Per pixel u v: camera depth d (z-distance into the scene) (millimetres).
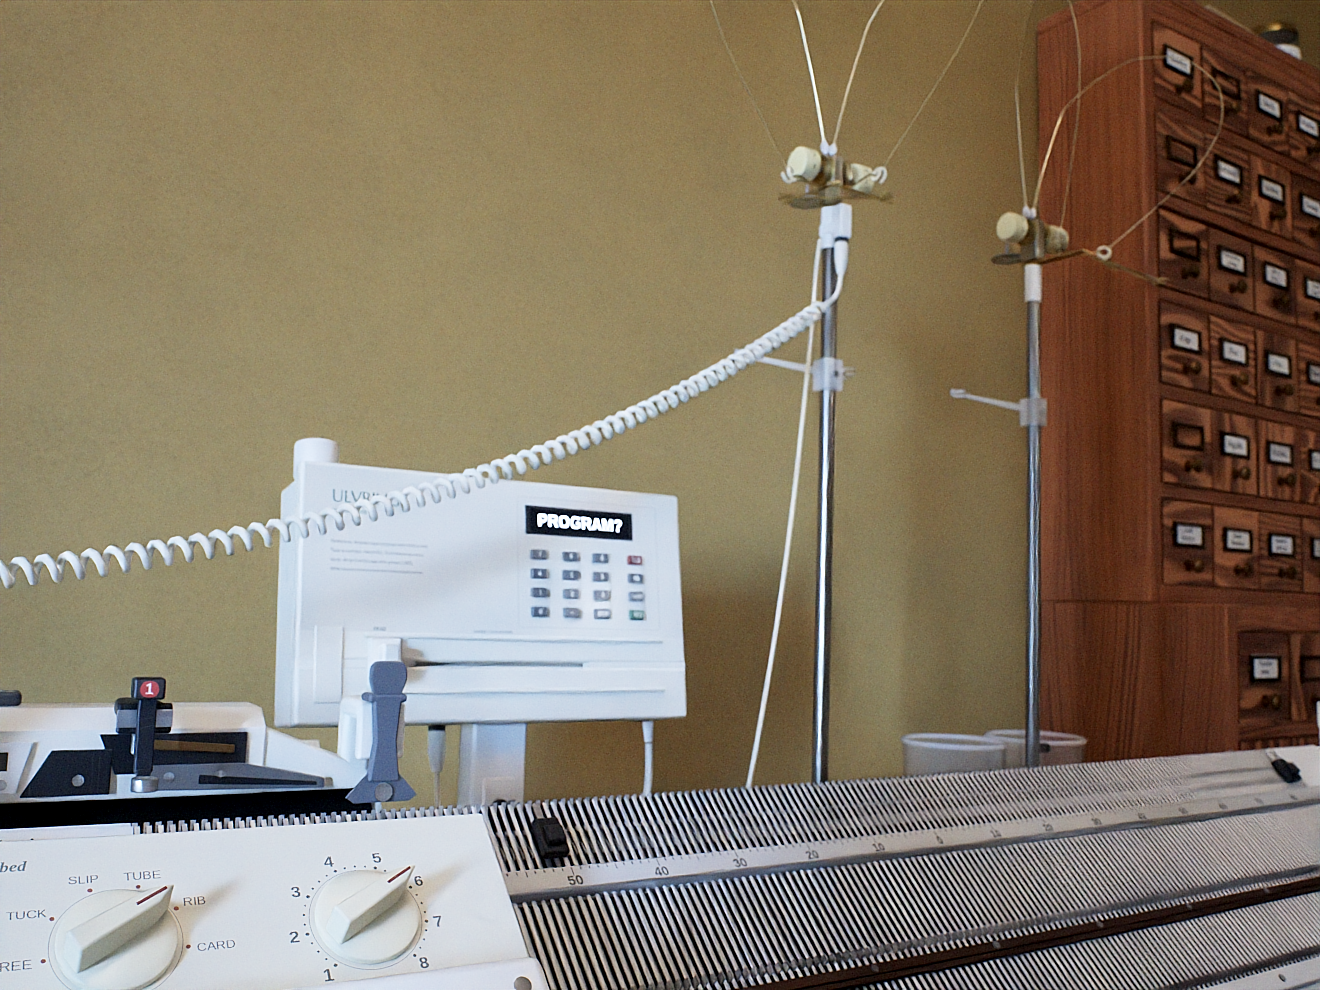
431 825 497
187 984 398
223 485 994
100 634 934
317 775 581
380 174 1090
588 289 1203
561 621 832
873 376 1410
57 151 940
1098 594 1456
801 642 1321
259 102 1033
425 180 1114
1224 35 1575
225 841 450
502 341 1146
